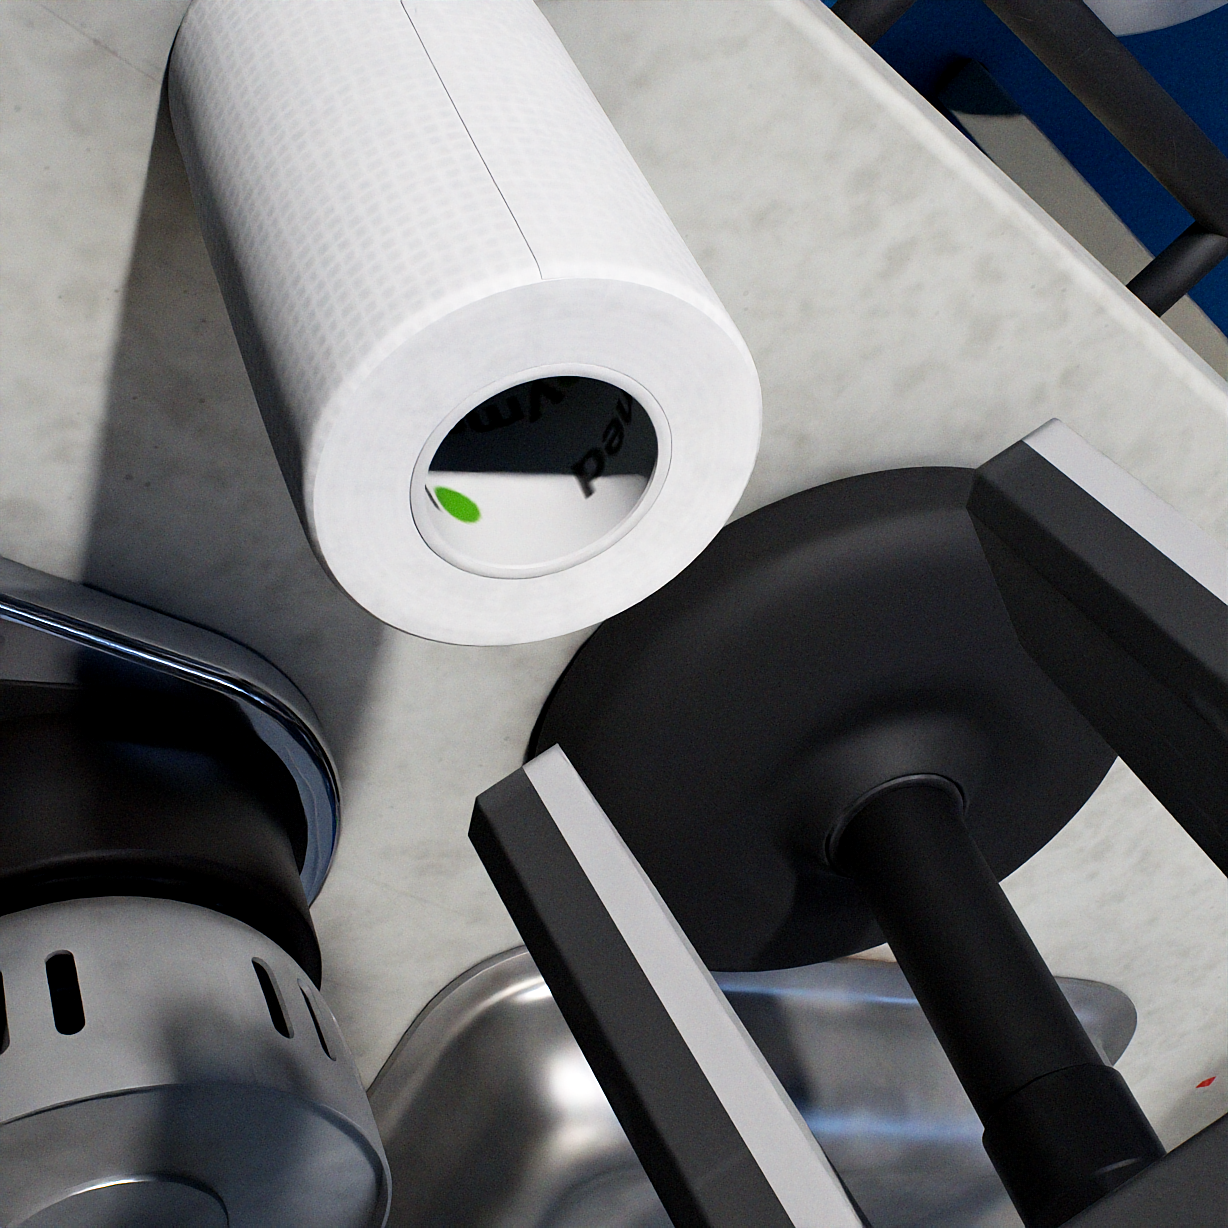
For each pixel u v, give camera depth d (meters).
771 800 0.325
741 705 0.310
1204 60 1.272
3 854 0.260
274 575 0.290
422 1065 0.377
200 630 0.290
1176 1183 0.094
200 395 0.265
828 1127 0.388
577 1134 0.361
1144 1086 0.479
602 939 0.134
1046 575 0.144
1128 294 0.327
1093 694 0.151
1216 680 0.128
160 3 0.229
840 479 0.310
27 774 0.270
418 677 0.312
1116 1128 0.278
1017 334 0.305
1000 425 0.316
